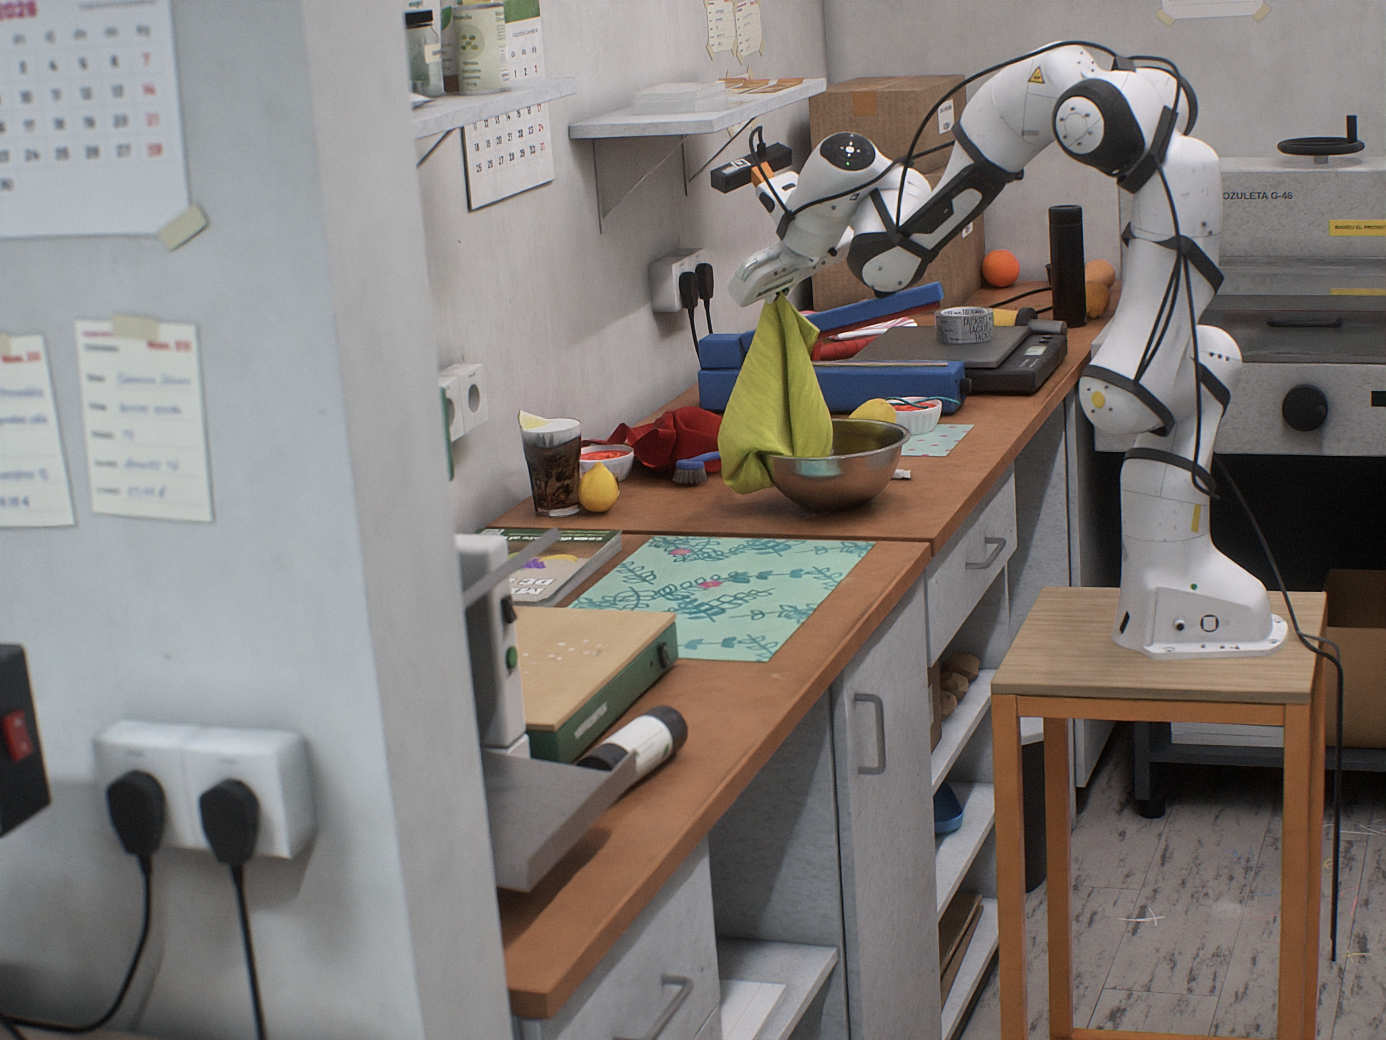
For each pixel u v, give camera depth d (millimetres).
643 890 2089
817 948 2821
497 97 2788
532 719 2338
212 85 1561
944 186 2840
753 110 3685
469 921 1806
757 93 3867
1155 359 2693
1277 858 4088
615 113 3710
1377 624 4468
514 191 3386
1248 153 4640
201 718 1718
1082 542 4177
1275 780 4433
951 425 3664
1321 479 4652
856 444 3325
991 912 3766
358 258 1609
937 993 3224
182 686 1715
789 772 2776
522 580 2943
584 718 2394
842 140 2939
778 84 3989
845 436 3331
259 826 1673
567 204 3591
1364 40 4491
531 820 2100
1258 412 3946
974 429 3633
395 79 1651
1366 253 4131
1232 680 2702
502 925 2019
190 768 1680
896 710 2960
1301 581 4727
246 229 1584
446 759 1762
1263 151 4628
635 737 2307
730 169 3083
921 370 3731
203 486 1655
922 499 3260
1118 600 3026
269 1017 1781
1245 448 3973
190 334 1622
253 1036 1792
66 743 1771
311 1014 1765
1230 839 4188
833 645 2682
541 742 2332
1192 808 4341
